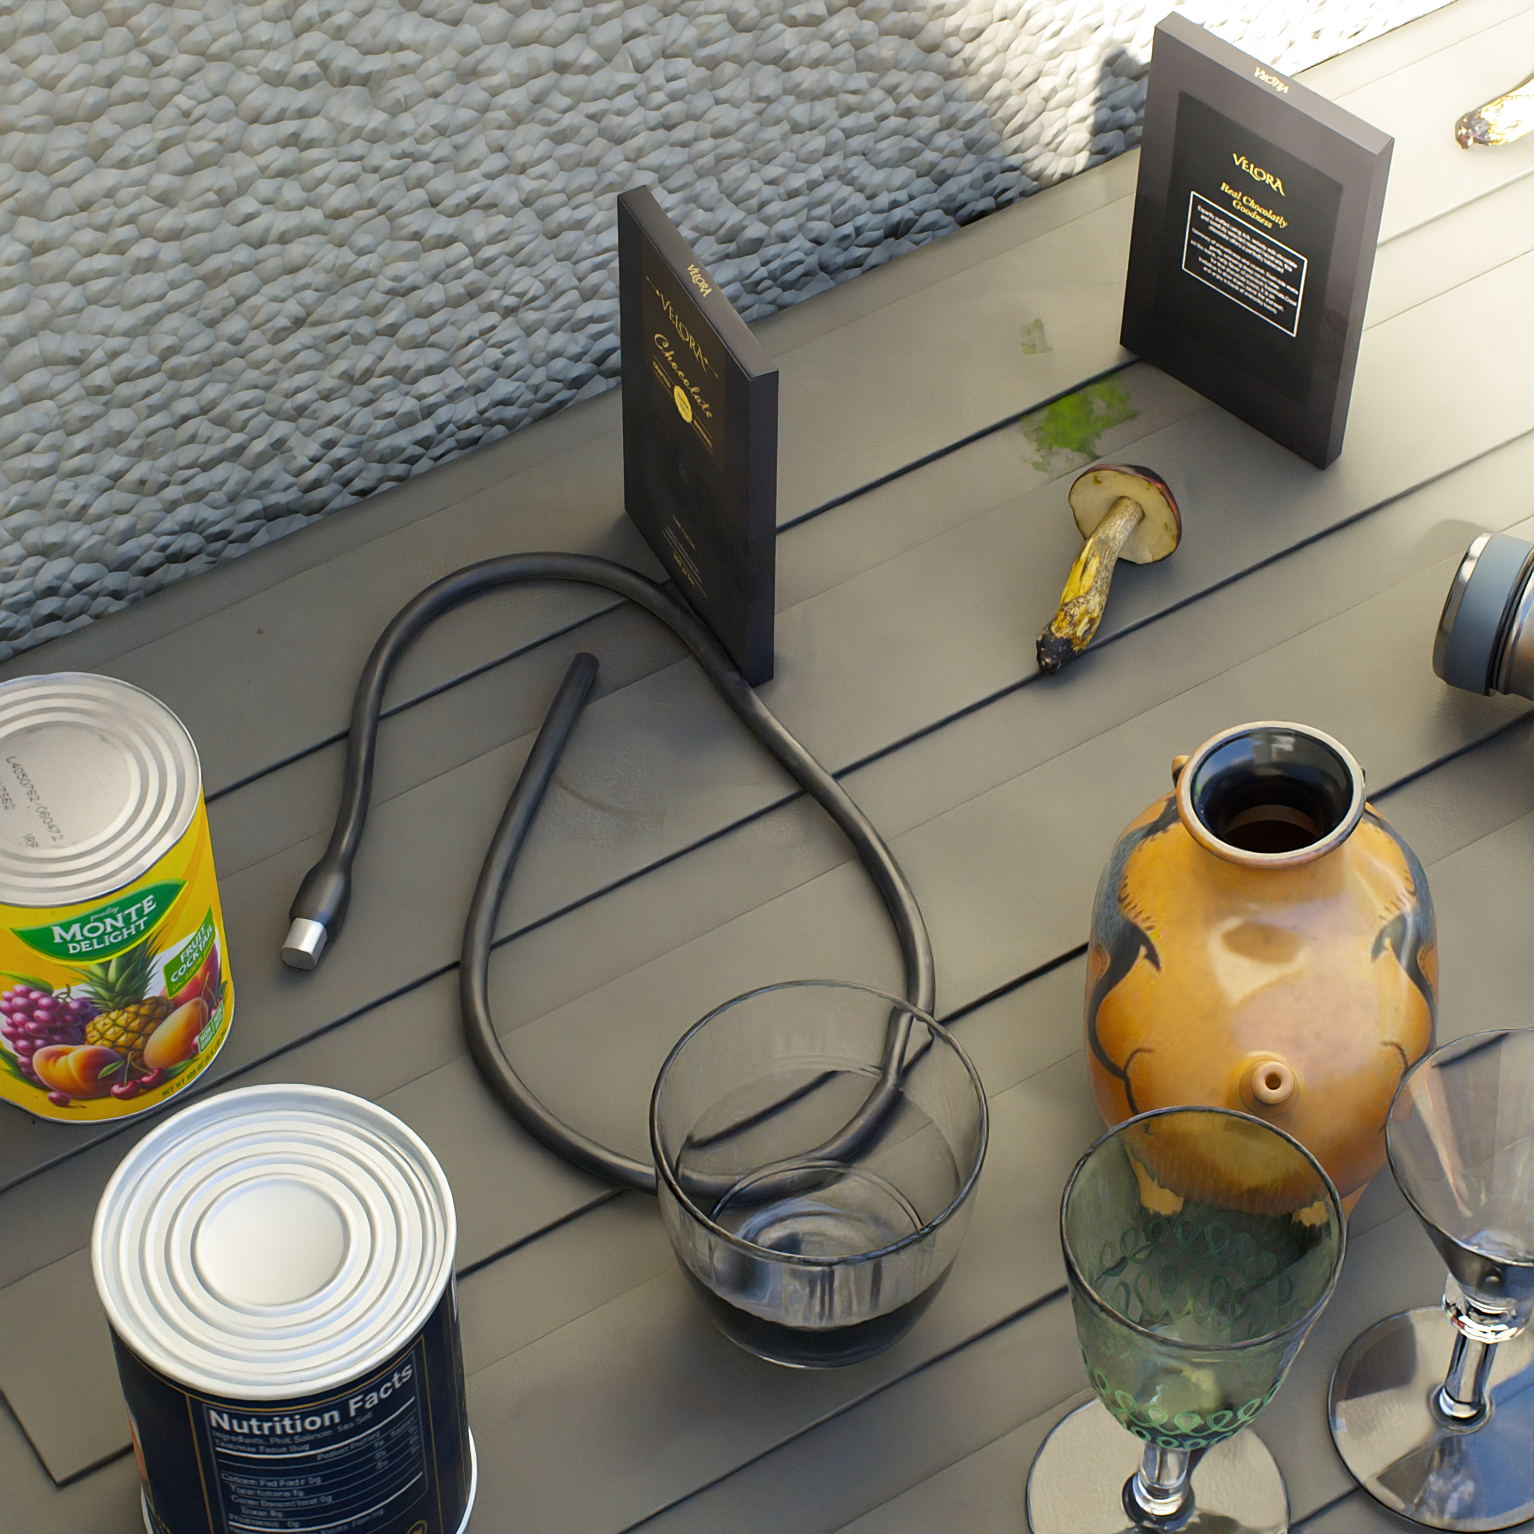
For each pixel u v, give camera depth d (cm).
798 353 136.6
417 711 128.2
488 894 122.8
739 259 140.6
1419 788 126.6
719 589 127.0
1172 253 132.1
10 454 128.2
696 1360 114.6
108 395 128.7
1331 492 133.1
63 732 114.5
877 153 140.7
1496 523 132.8
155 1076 118.3
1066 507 132.8
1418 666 129.0
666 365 123.7
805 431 134.6
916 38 137.8
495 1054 119.5
